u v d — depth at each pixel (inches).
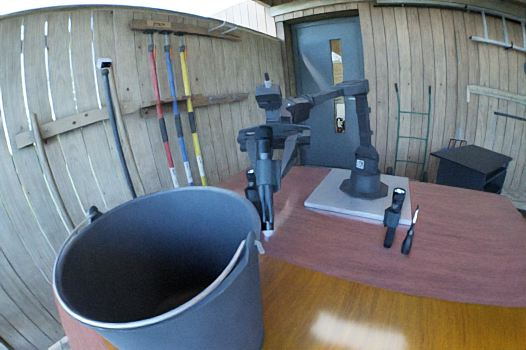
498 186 43.60
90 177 37.94
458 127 69.61
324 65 101.45
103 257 11.13
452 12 49.28
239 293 7.81
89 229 10.41
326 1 75.51
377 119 90.16
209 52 61.77
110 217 12.17
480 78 55.00
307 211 29.95
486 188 44.17
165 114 53.35
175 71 52.90
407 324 11.98
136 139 47.20
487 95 55.79
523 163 52.78
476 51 51.02
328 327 13.53
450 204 25.81
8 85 17.36
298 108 20.23
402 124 84.49
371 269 18.38
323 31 93.13
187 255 16.71
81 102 33.07
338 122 238.97
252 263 8.87
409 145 86.20
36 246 26.41
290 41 102.59
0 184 19.27
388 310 13.71
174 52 50.87
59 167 31.16
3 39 12.48
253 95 86.28
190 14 50.72
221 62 67.37
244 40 74.96
